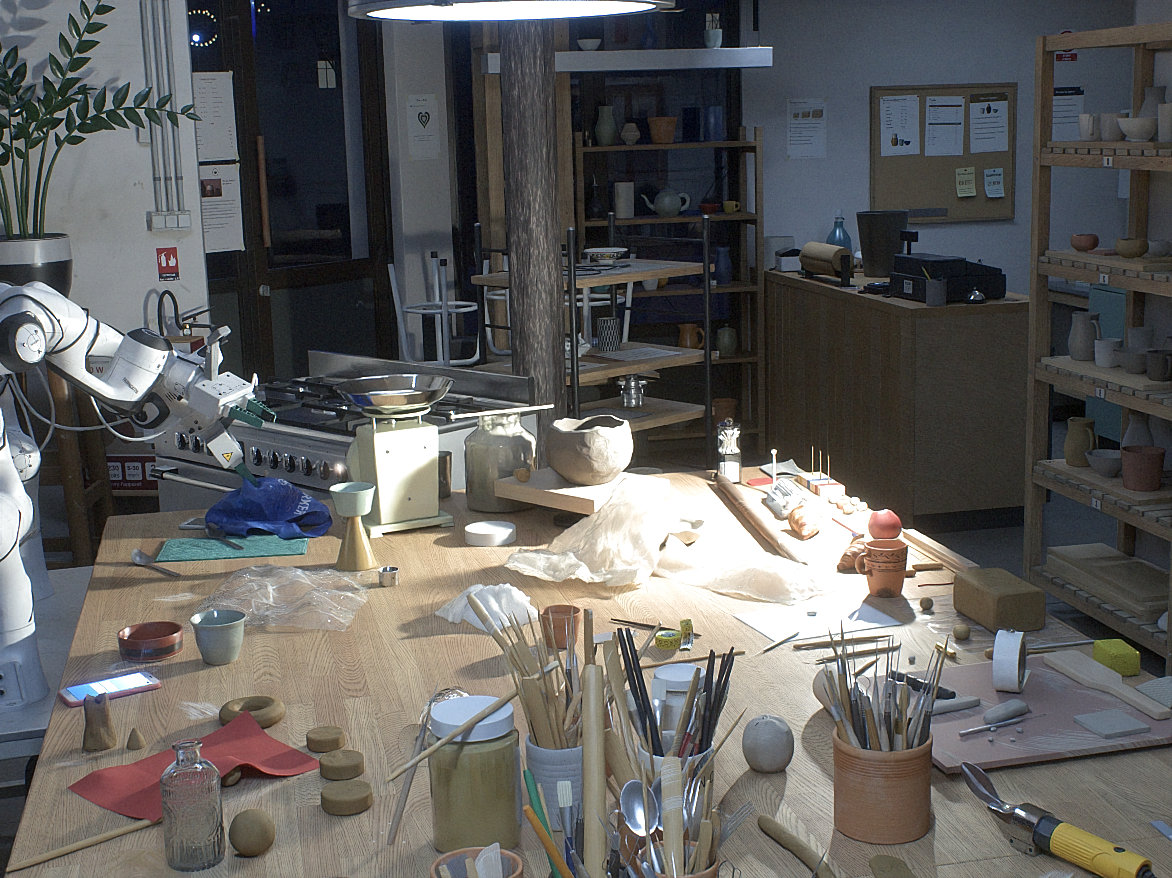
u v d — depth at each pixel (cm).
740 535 346.4
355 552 327.2
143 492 593.7
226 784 221.4
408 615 297.1
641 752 197.6
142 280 609.4
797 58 806.9
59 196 597.5
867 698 193.6
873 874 191.5
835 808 203.4
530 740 207.7
